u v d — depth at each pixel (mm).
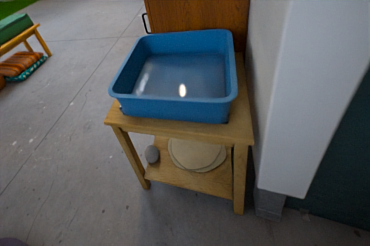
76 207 1089
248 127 599
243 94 699
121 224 980
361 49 334
